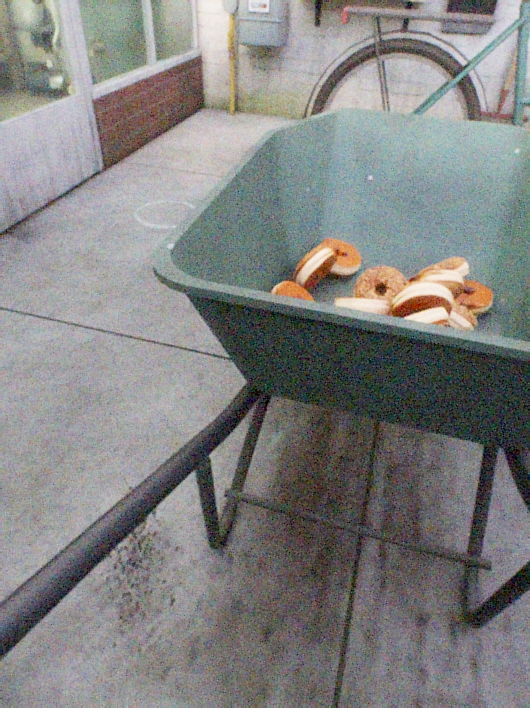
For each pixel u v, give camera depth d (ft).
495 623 2.770
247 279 2.668
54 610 2.740
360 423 3.900
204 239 2.245
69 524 3.144
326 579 2.924
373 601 2.839
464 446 3.756
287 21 9.676
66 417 3.840
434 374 1.834
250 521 3.205
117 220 6.544
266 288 2.905
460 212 3.460
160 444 3.667
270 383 2.262
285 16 9.410
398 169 3.604
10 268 5.514
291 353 1.997
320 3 9.327
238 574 2.933
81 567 1.355
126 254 5.850
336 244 3.368
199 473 2.133
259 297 1.719
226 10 9.428
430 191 3.529
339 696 2.483
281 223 3.225
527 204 3.239
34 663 2.538
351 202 3.600
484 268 3.314
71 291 5.201
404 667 2.584
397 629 2.727
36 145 6.384
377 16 5.293
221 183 2.520
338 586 2.899
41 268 5.537
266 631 2.691
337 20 9.433
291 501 3.331
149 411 3.919
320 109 6.209
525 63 5.346
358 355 1.873
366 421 3.913
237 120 10.432
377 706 2.446
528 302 2.927
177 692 2.462
